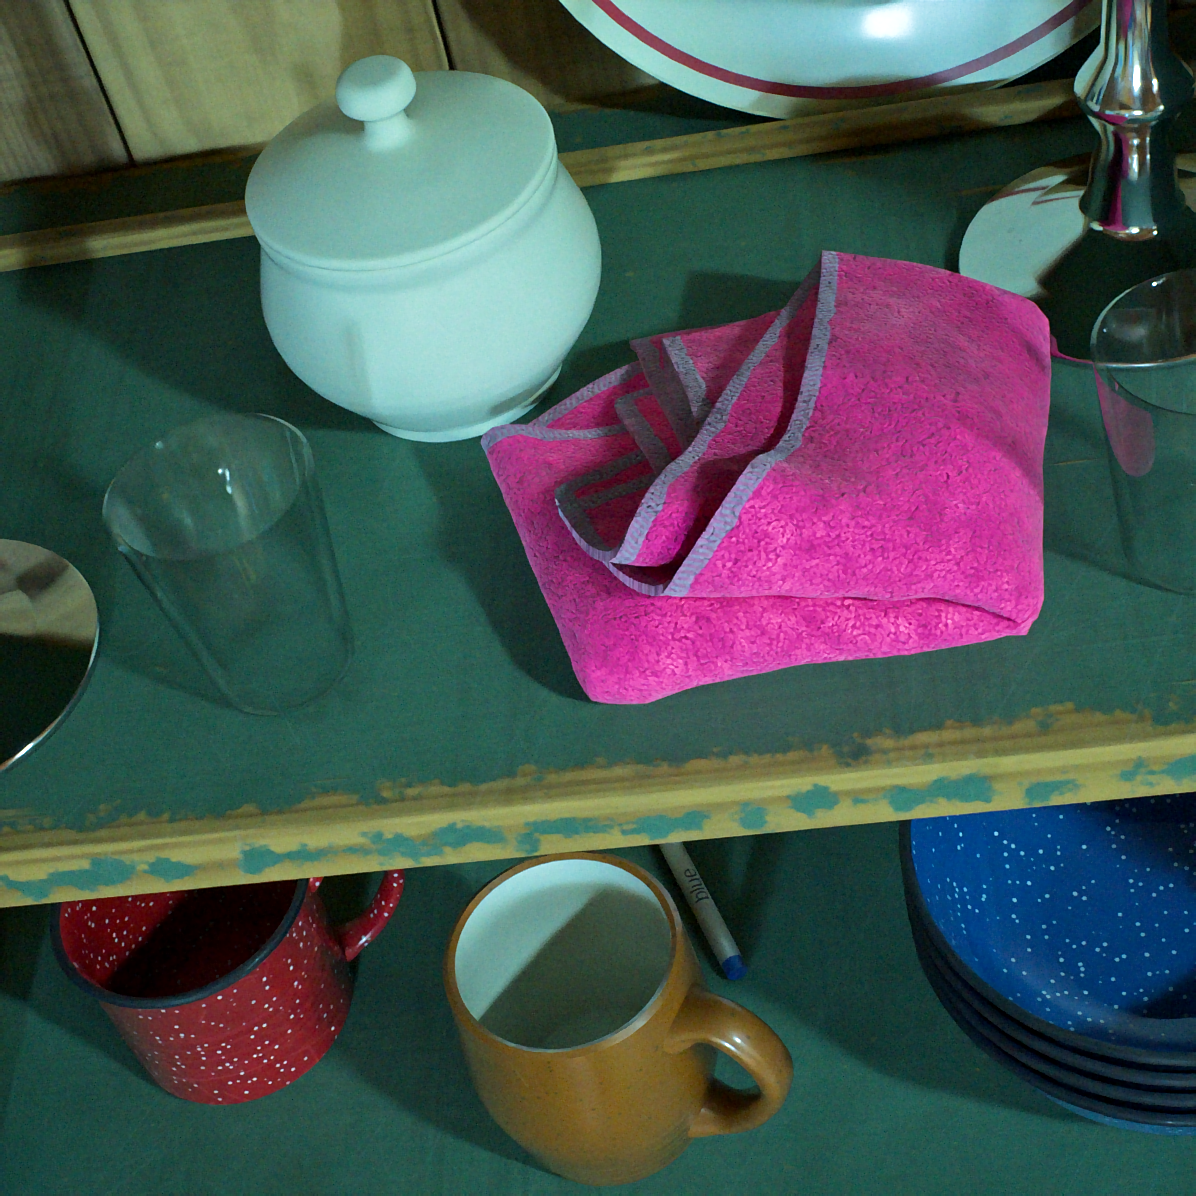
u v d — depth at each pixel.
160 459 0.548
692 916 0.753
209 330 0.582
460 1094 0.721
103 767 0.476
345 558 0.508
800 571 0.433
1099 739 0.429
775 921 0.745
